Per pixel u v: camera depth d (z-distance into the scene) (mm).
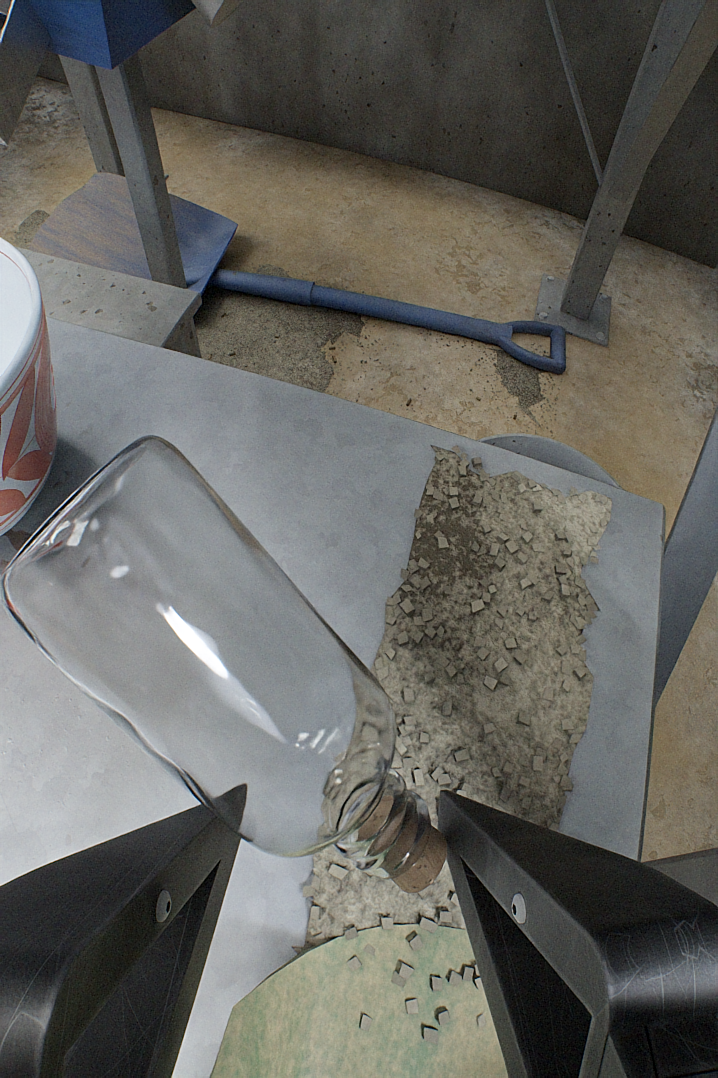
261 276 1184
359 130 1499
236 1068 135
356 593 236
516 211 1519
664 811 847
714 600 1034
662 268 1503
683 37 839
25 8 414
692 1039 60
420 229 1414
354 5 1255
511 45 1248
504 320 1293
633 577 258
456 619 235
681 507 364
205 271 1176
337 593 235
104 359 273
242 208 1367
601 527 267
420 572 243
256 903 180
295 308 1215
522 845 98
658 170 1385
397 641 227
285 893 183
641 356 1311
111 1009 85
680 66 708
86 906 68
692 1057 58
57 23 429
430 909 185
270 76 1426
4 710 193
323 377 1136
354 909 182
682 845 827
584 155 1409
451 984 175
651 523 274
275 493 252
